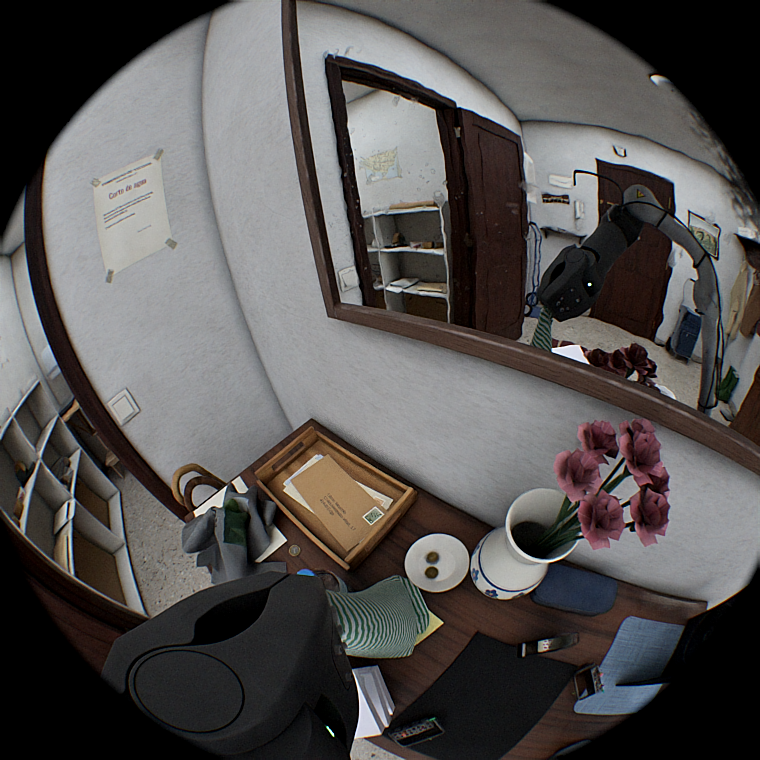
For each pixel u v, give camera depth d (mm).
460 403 327
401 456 507
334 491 521
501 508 383
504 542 239
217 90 228
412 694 188
